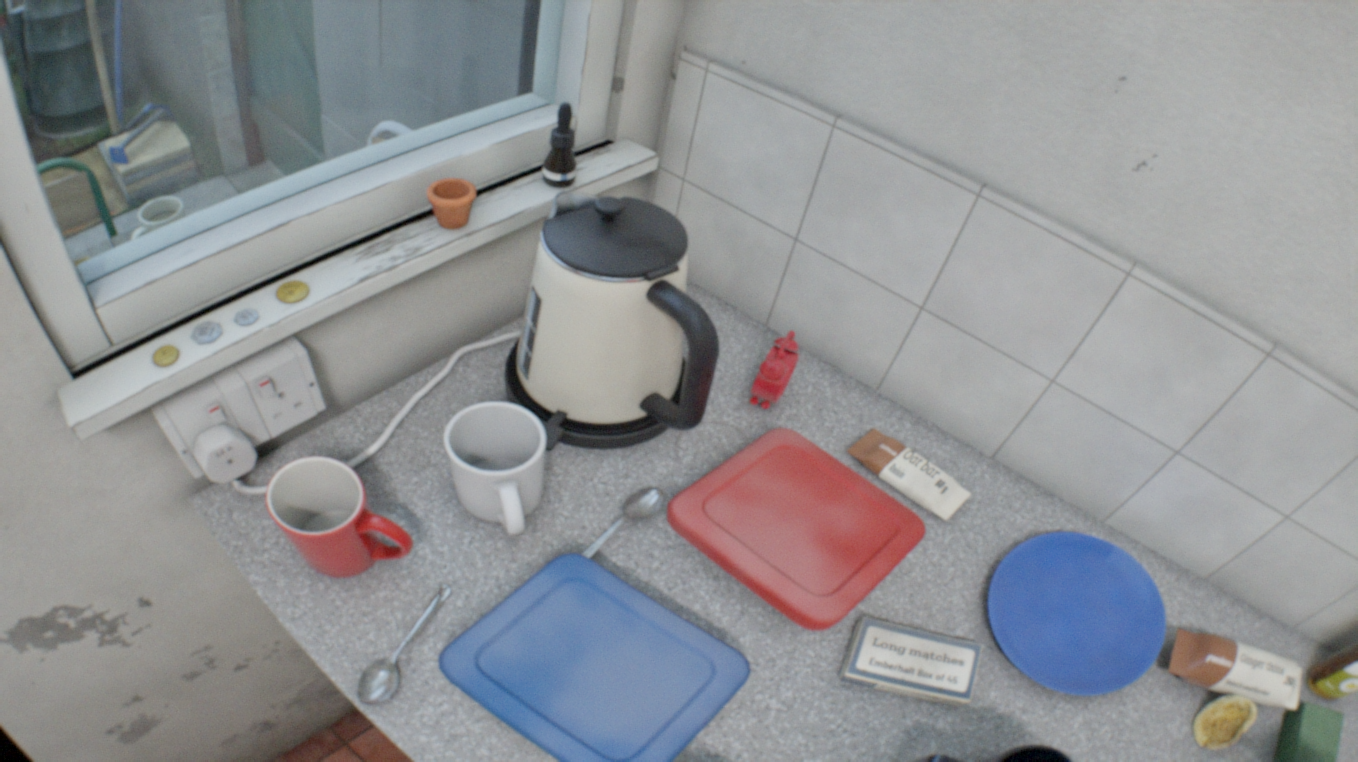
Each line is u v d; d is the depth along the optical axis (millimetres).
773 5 688
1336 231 450
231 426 527
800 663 541
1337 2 380
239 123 2293
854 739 484
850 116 696
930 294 720
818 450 661
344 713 1064
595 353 633
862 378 825
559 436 656
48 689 462
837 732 489
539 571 522
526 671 449
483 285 766
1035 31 548
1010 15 555
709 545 568
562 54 725
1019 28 555
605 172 752
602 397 664
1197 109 491
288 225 544
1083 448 680
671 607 571
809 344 852
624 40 728
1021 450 730
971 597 611
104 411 407
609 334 621
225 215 535
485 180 702
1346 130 416
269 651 785
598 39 708
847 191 726
